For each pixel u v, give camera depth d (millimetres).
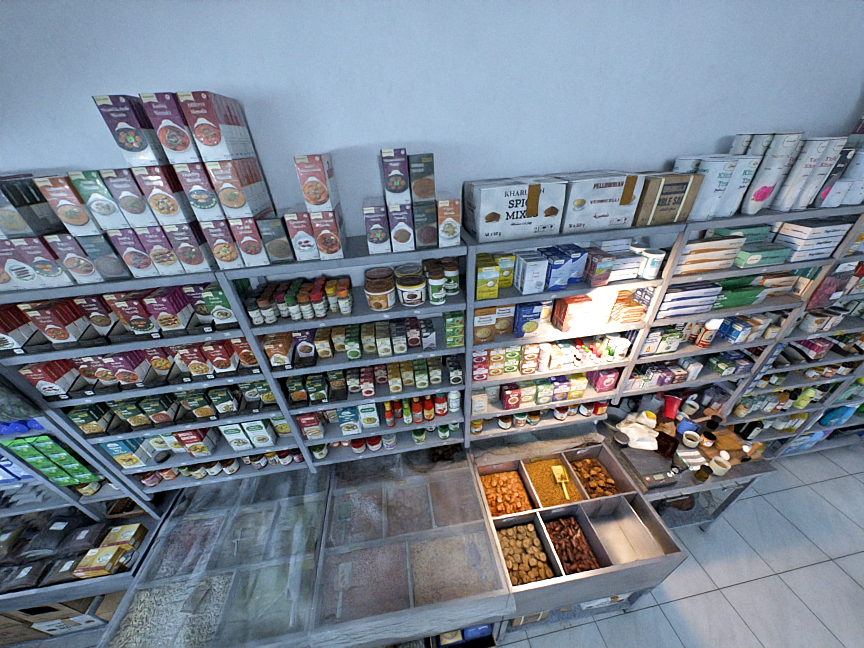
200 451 1548
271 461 1683
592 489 1813
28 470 1428
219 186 940
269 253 1068
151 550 1563
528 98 1175
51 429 1319
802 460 2653
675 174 1187
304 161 923
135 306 1093
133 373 1253
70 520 1648
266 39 984
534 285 1289
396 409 1659
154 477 1627
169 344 1183
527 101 1180
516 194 1079
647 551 1521
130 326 1132
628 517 1632
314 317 1234
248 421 1489
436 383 1550
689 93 1246
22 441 1307
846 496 2386
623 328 1486
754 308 1542
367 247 1198
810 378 2017
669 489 1707
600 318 1469
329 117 1119
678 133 1325
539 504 1650
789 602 1890
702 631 1805
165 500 1877
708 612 1873
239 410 1437
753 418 2144
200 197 945
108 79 982
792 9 1142
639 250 1376
